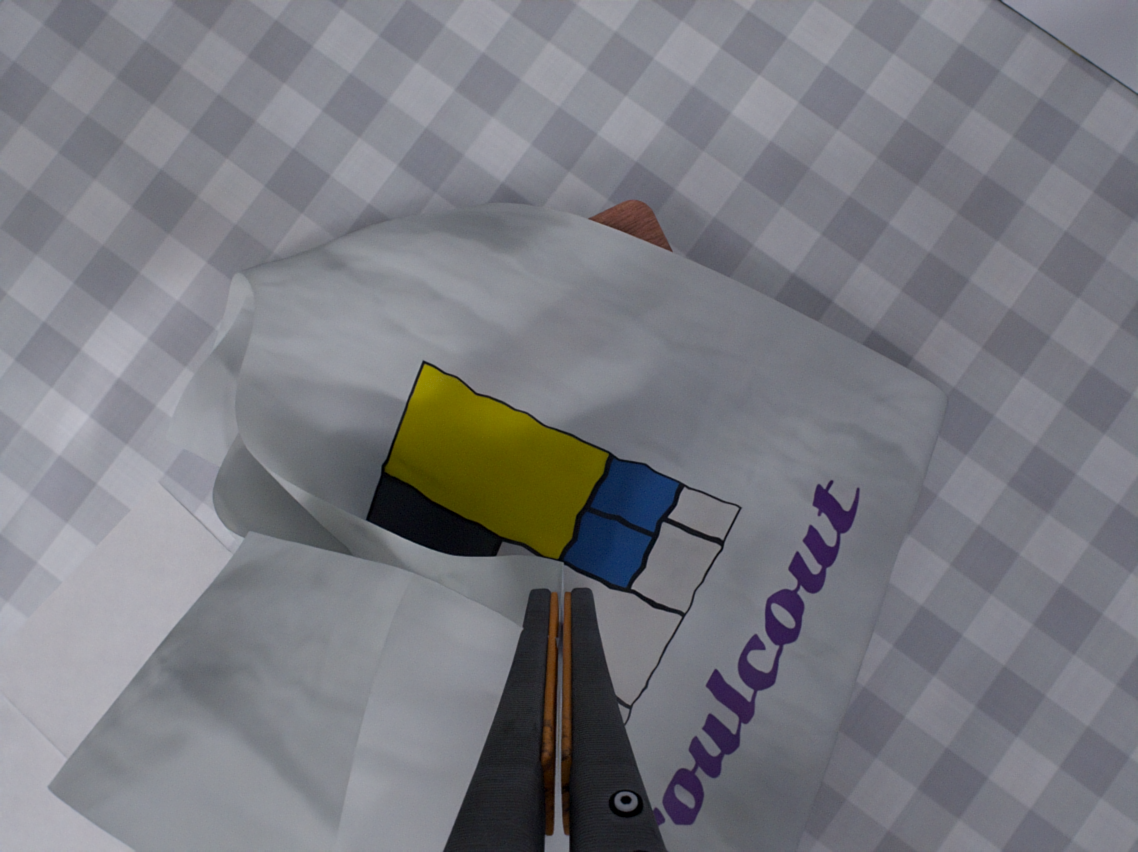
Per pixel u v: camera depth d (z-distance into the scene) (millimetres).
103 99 303
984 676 285
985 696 285
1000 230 294
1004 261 294
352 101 301
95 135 302
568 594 118
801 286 294
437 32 302
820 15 300
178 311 298
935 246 294
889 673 286
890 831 283
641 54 300
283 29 303
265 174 300
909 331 293
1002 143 296
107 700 290
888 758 284
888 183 296
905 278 294
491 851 69
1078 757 283
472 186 299
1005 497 289
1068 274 293
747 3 301
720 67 299
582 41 301
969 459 290
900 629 287
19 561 293
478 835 70
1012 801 283
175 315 298
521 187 298
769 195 296
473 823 72
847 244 295
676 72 300
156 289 298
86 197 301
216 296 298
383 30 302
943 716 285
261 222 299
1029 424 290
